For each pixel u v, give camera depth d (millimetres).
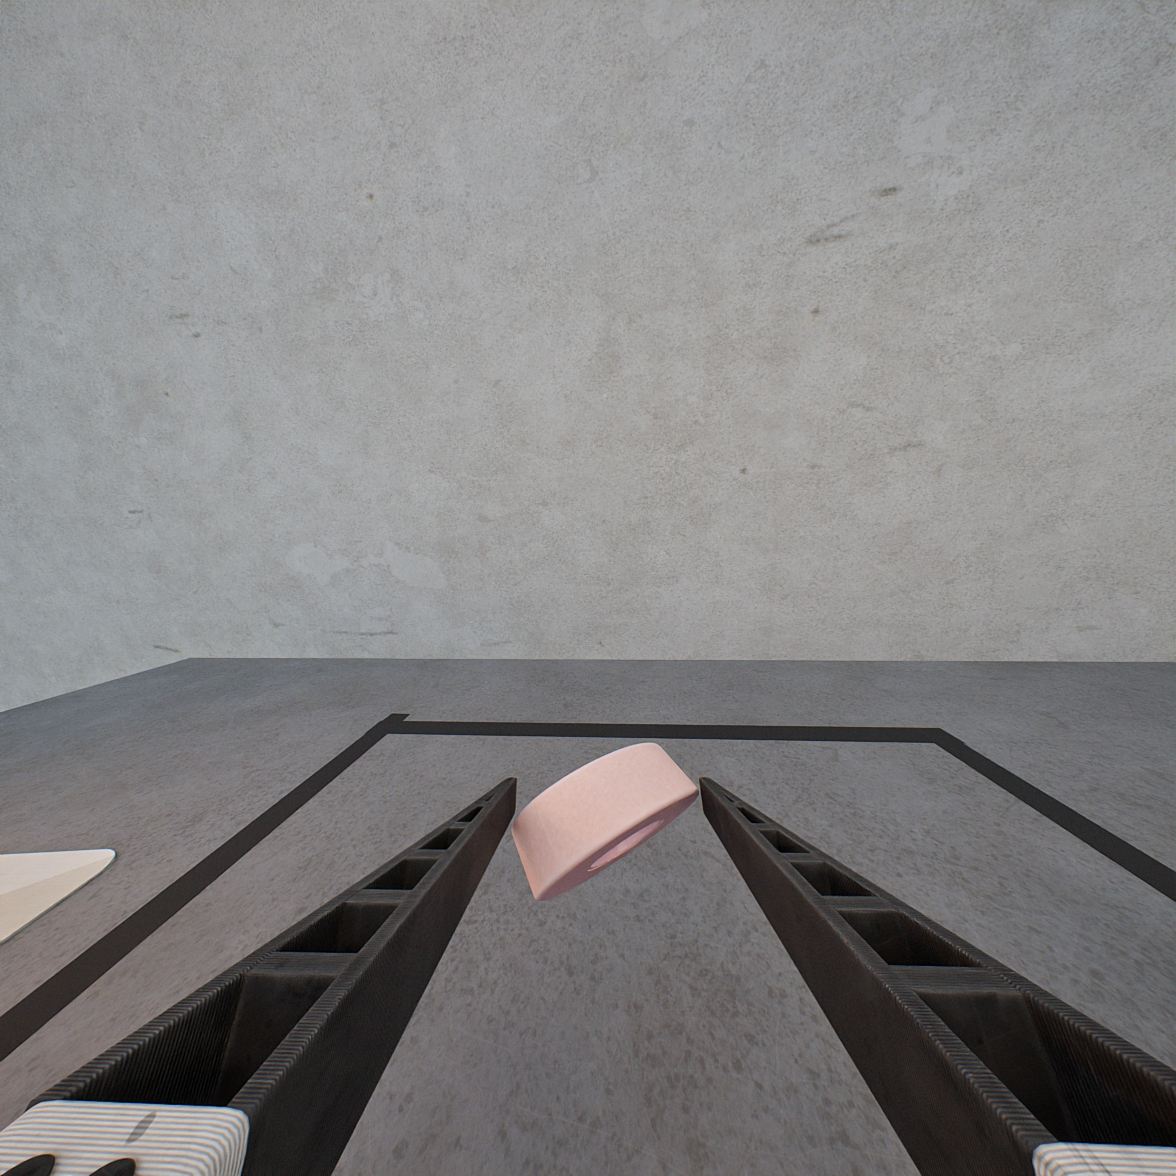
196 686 501
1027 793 247
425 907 60
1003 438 483
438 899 65
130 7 501
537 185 486
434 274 535
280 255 561
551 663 538
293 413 630
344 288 560
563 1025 139
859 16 398
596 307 514
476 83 466
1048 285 435
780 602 590
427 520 647
